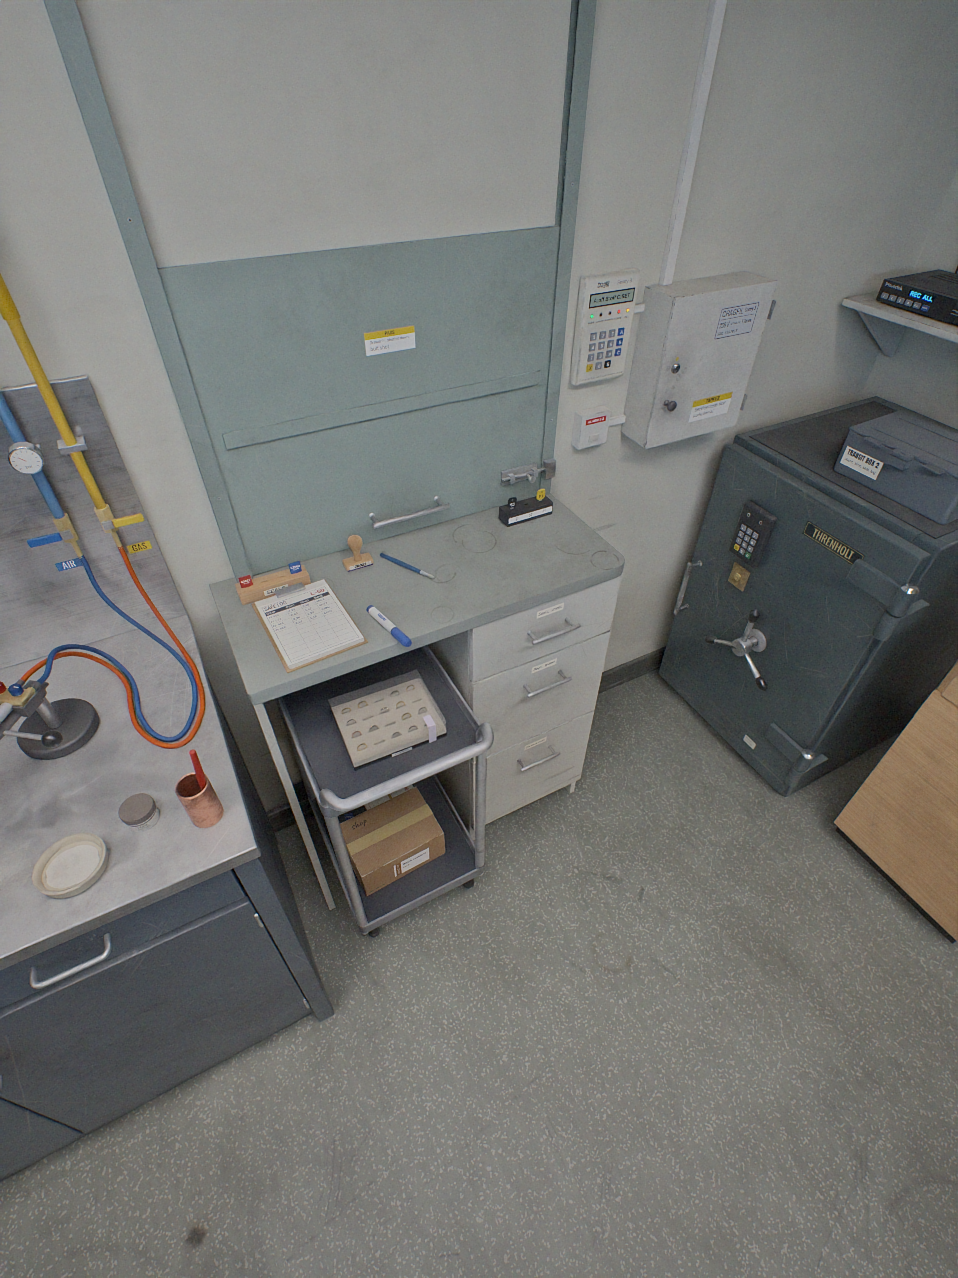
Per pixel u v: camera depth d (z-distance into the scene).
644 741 2.228
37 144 0.822
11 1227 1.304
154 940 1.047
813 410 1.964
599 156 1.174
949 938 1.738
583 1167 1.383
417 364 1.236
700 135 1.224
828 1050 1.550
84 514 1.115
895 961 1.702
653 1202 1.343
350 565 1.359
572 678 1.601
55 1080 1.150
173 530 1.226
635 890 1.836
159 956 1.064
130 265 0.944
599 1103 1.467
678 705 2.351
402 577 1.357
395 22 0.917
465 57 0.983
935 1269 1.274
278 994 1.370
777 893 1.835
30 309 0.921
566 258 1.240
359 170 1.008
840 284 1.680
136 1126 1.427
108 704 1.156
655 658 2.427
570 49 1.041
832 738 1.882
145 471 1.135
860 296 1.701
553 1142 1.414
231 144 0.914
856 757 2.188
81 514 1.113
